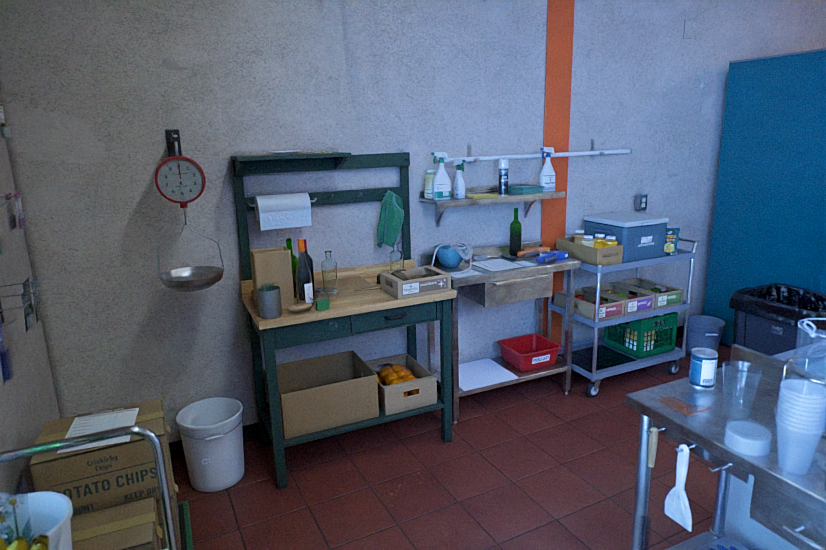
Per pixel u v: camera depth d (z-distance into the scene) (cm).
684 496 156.8
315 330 262.1
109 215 262.0
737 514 207.0
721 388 176.3
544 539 232.3
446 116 323.4
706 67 400.4
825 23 443.8
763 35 417.7
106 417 205.4
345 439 313.0
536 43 338.2
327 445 307.5
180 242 277.5
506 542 231.3
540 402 349.2
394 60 303.6
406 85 309.4
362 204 313.2
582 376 384.3
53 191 250.7
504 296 317.7
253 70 275.0
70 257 258.9
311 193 295.7
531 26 334.4
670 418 159.4
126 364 278.8
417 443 307.0
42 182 248.3
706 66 400.2
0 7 229.7
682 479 156.4
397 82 306.9
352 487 270.2
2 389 189.9
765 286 368.7
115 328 273.3
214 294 289.6
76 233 257.9
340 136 299.9
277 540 236.1
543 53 341.7
